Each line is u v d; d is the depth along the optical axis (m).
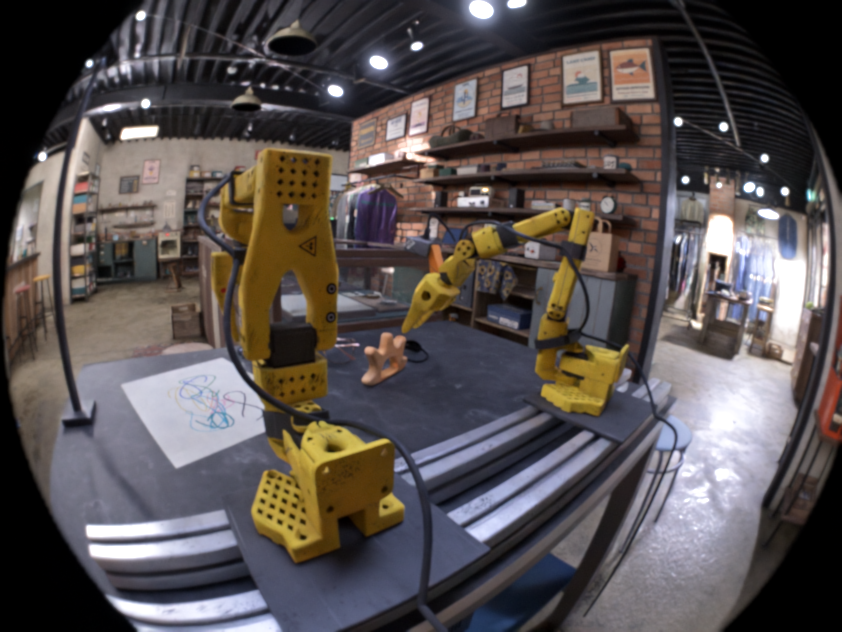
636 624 0.675
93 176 3.608
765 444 1.567
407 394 0.561
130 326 2.996
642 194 1.978
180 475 0.294
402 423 0.472
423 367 0.681
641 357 2.088
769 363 3.346
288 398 0.244
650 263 1.994
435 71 3.632
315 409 0.242
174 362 0.567
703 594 0.686
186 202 6.181
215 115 4.618
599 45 1.937
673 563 0.900
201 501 0.269
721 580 0.708
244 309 0.217
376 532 0.225
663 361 3.307
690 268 5.074
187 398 0.451
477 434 0.381
